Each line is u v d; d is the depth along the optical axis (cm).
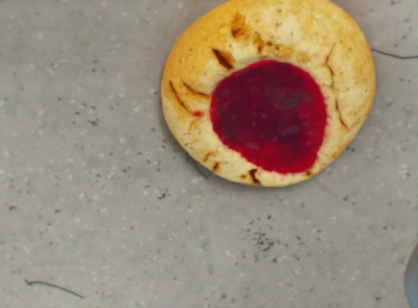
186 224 29.5
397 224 29.2
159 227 29.6
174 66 25.0
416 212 28.9
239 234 29.6
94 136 27.7
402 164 27.9
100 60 26.3
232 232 29.6
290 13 24.0
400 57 25.8
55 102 27.1
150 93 26.8
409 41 25.6
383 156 27.8
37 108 27.2
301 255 30.0
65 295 31.4
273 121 25.7
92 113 27.3
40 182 28.7
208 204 29.0
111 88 26.8
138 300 31.4
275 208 29.0
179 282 30.9
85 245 30.1
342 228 29.3
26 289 31.3
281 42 24.0
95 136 27.7
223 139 26.0
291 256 30.1
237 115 25.6
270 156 26.3
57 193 29.0
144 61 26.2
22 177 28.7
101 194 28.9
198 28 24.7
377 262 30.1
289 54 24.2
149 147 27.9
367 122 27.1
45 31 25.8
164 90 25.6
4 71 26.6
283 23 23.9
